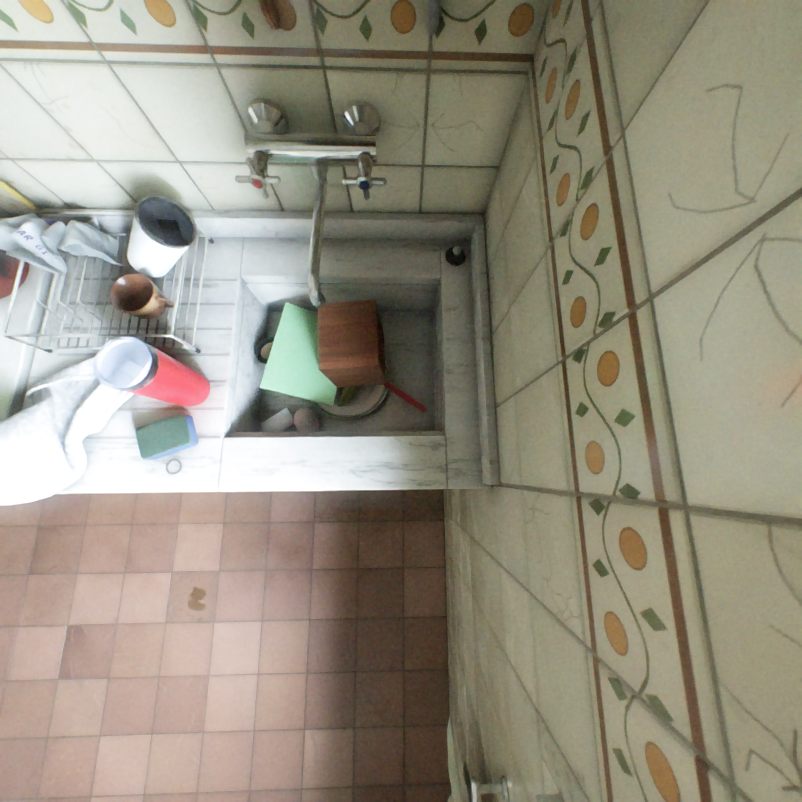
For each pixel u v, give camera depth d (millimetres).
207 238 741
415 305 890
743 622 176
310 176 637
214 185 655
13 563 1413
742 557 176
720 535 188
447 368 720
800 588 151
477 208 719
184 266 723
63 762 1280
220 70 469
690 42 206
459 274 766
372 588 1433
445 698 1358
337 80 482
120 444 669
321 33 430
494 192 649
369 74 475
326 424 859
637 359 254
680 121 214
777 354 159
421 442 686
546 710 421
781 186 157
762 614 167
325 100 508
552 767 404
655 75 235
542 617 431
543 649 429
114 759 1286
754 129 169
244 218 712
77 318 719
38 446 595
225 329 723
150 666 1352
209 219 713
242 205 704
